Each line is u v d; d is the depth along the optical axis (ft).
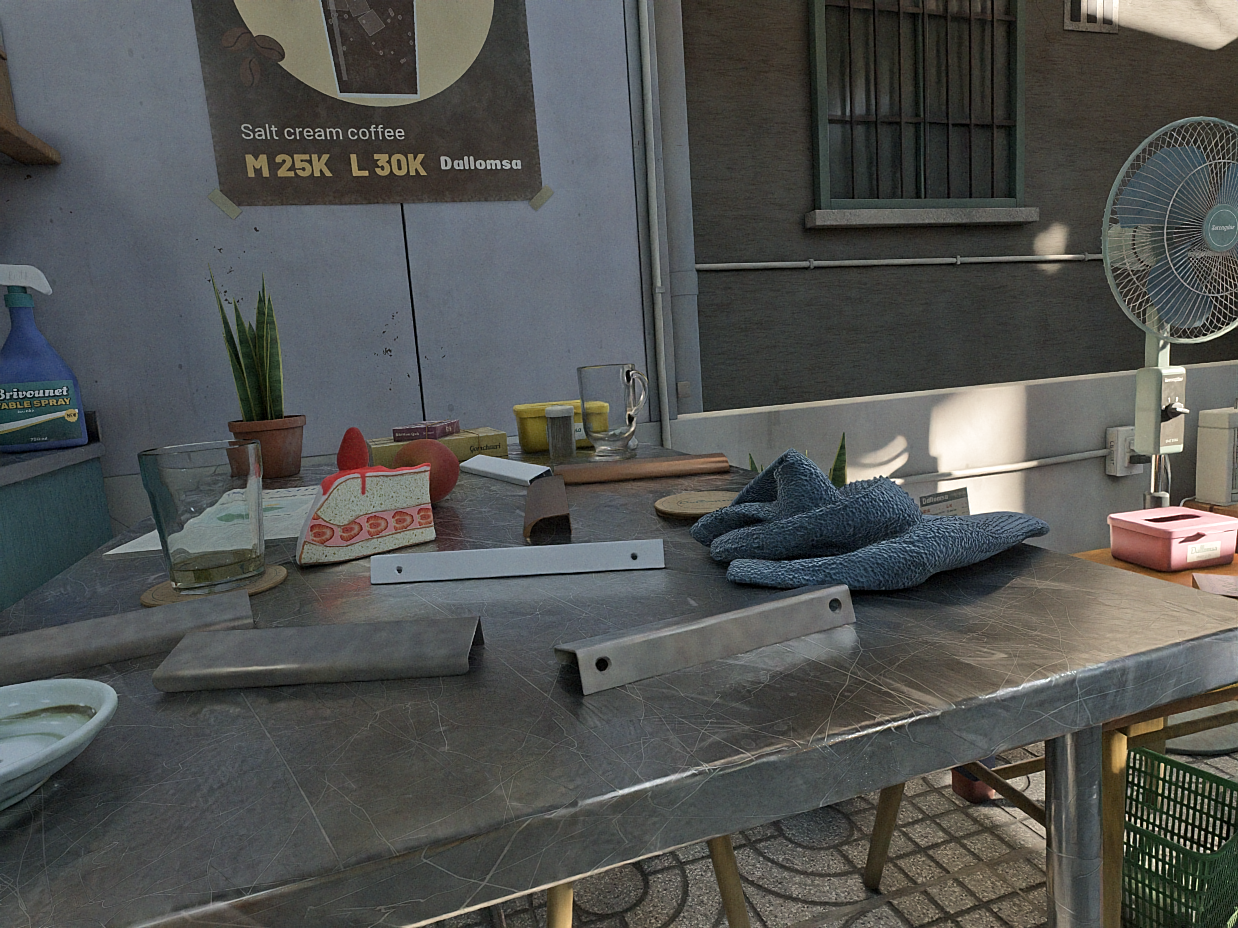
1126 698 1.043
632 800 0.809
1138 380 5.171
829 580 1.374
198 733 1.007
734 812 0.853
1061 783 1.322
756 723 0.931
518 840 0.771
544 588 1.533
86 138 3.777
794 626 1.188
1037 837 4.216
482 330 4.492
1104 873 2.597
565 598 1.461
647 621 1.307
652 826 0.820
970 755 0.960
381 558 1.652
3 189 3.696
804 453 5.278
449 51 4.249
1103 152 9.539
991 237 9.148
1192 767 3.691
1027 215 8.997
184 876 0.718
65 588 1.791
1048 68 9.130
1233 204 4.851
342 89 4.107
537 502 2.197
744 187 8.071
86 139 3.778
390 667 1.129
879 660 1.086
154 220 3.908
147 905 0.681
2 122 3.166
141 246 3.903
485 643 1.257
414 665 1.128
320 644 1.178
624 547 1.626
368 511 1.890
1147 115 9.695
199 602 1.413
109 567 1.969
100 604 1.638
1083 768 1.299
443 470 2.477
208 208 3.977
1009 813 4.439
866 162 8.468
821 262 8.392
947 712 0.942
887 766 0.918
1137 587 1.307
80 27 3.719
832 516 1.454
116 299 3.895
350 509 1.859
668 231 7.627
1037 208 9.032
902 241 8.762
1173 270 4.611
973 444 5.731
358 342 4.283
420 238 4.324
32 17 3.655
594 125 4.562
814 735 0.893
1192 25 9.760
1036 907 3.711
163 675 1.139
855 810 4.567
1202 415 6.154
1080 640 1.107
